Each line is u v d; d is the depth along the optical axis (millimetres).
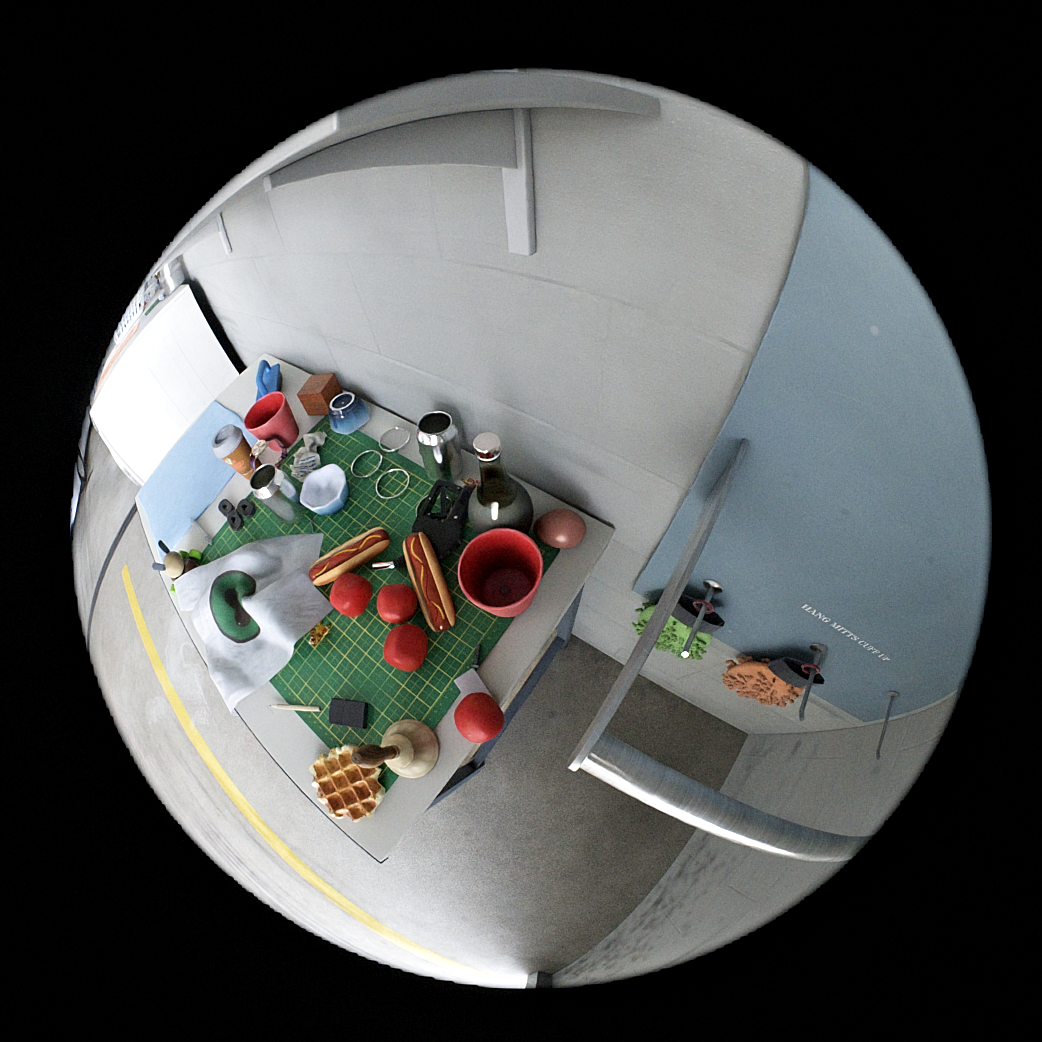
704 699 1083
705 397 322
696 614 571
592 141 177
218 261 620
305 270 495
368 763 314
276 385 777
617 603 859
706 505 363
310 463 659
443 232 321
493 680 494
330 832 1004
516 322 381
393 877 931
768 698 588
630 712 1218
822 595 385
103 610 1398
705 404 328
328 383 715
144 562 1572
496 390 502
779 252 178
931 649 287
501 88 58
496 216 278
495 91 58
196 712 1188
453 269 360
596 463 503
